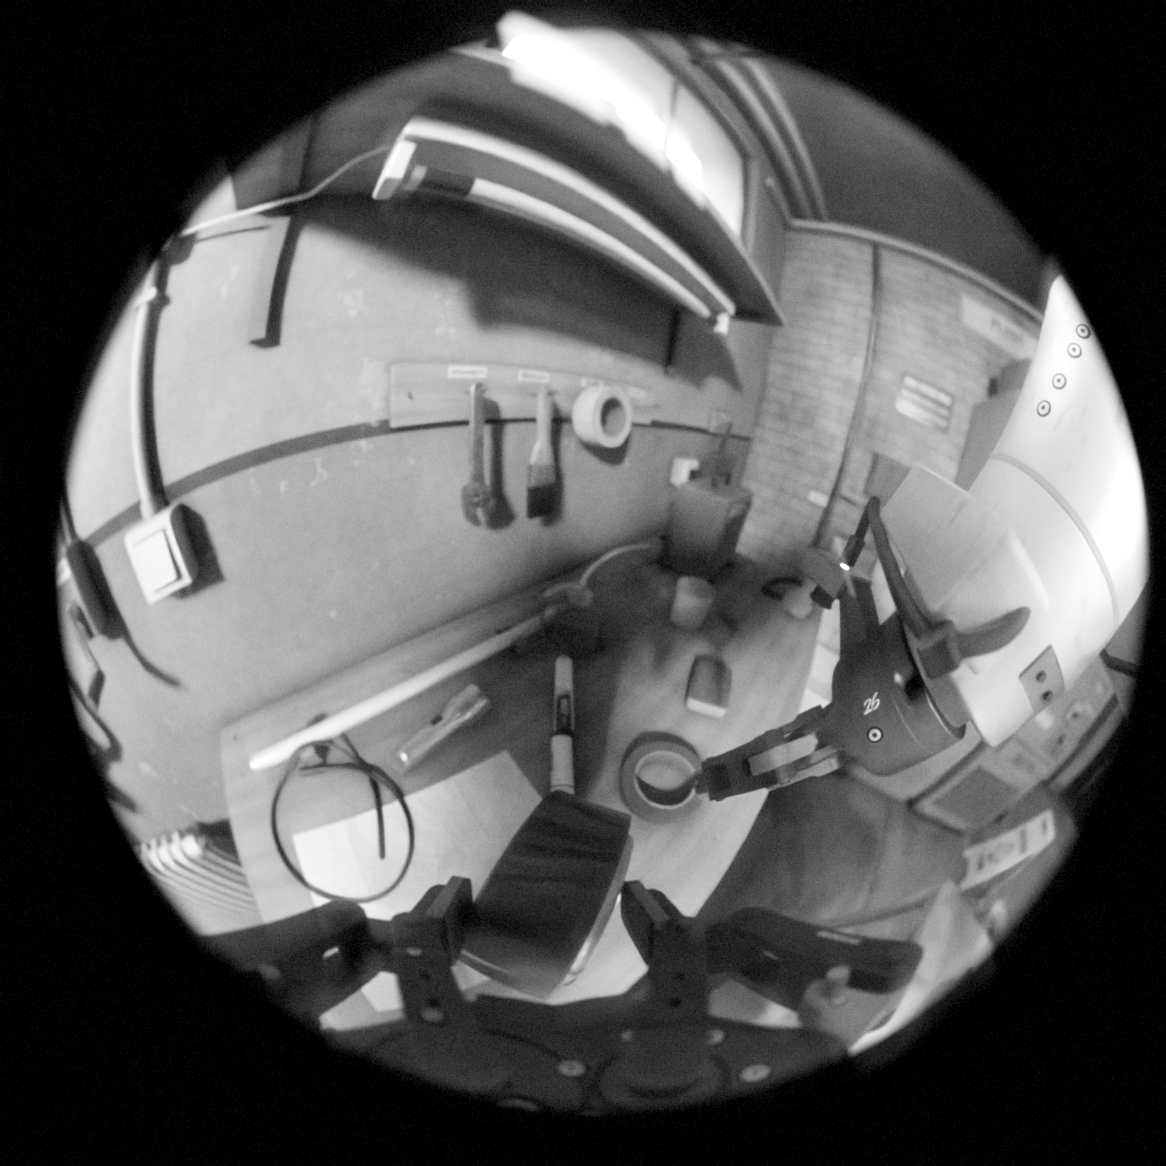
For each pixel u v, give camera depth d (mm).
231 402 136
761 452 1458
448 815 261
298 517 270
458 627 540
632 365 607
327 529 311
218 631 195
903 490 98
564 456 595
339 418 265
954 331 476
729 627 651
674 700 470
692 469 926
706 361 819
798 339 1082
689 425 911
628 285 474
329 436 265
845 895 530
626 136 81
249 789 156
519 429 488
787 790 1062
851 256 647
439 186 91
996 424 407
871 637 111
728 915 592
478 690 384
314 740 251
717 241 260
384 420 314
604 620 623
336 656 378
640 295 510
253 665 252
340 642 379
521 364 425
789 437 1328
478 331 343
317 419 242
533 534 628
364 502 342
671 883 226
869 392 959
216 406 120
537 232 291
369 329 233
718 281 398
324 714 314
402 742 326
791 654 592
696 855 256
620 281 455
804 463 1323
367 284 192
